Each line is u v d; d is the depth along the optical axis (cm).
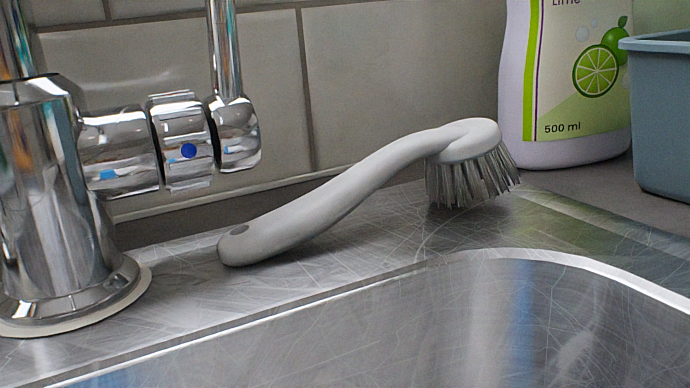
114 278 21.1
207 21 21.5
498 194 26.3
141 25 28.3
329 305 20.6
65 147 18.9
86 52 27.5
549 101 30.6
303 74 33.0
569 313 22.1
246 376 19.7
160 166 20.9
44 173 18.5
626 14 30.7
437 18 35.8
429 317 22.7
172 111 20.6
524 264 22.6
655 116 25.6
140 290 21.6
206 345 18.8
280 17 31.3
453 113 38.2
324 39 32.8
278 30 31.4
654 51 24.3
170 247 25.3
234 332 19.1
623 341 20.4
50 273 19.5
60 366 17.4
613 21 30.3
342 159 35.4
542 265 22.3
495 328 23.5
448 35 36.5
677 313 18.2
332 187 24.5
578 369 22.3
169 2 28.5
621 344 20.5
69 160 19.1
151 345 18.2
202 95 30.5
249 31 30.7
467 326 23.5
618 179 30.0
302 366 20.6
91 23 27.4
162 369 18.3
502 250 22.8
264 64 31.6
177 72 29.6
